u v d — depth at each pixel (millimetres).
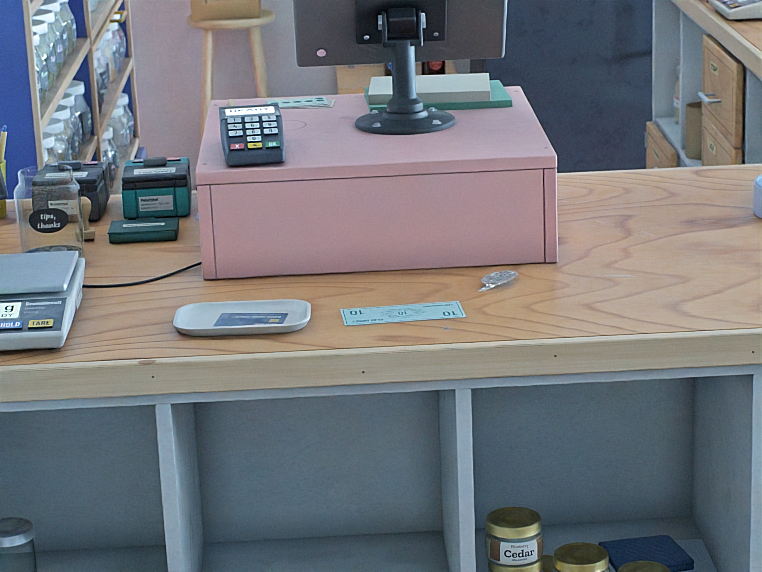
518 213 2651
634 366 2376
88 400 2376
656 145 5233
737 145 4244
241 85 6979
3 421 2785
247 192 2627
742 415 2480
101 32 4981
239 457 2815
